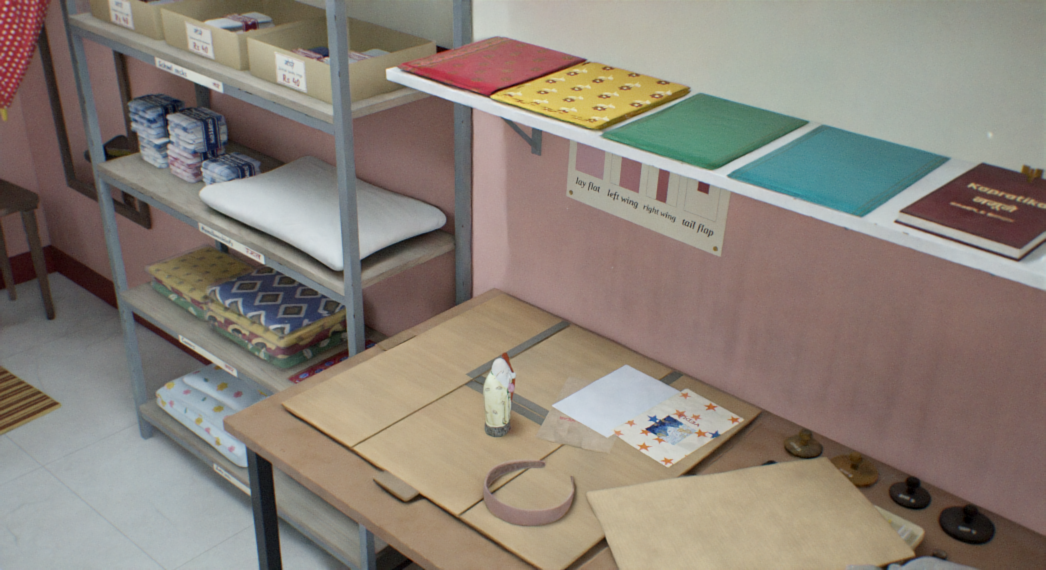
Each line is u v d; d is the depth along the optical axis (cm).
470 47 198.9
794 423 193.0
